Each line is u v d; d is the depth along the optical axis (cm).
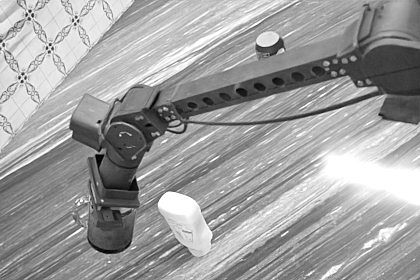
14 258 126.4
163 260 115.7
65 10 156.8
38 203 134.9
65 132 147.9
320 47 66.8
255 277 107.8
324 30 145.2
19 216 133.9
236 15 158.8
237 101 75.6
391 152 116.8
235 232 115.2
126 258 118.4
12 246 128.8
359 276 102.1
